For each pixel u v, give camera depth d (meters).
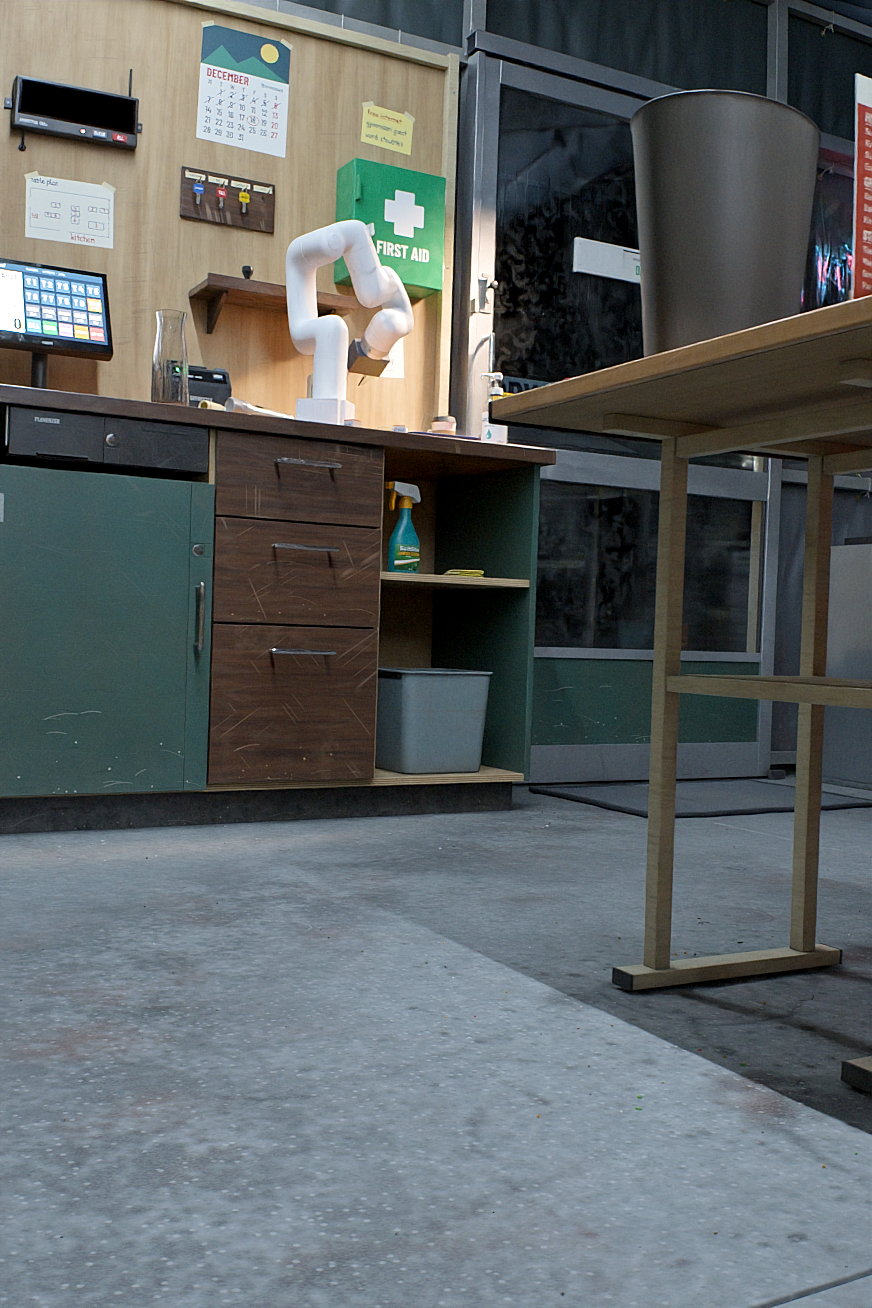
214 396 2.968
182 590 2.751
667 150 1.429
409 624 3.614
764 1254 0.932
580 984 1.652
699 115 1.405
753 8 4.229
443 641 3.589
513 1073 1.310
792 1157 1.115
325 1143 1.116
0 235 3.045
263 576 2.838
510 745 3.268
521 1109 1.211
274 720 2.862
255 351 3.361
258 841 2.665
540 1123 1.178
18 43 3.043
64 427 2.616
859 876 2.496
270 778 2.862
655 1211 1.002
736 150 1.408
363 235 3.082
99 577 2.666
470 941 1.861
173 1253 0.906
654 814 1.639
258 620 2.836
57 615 2.628
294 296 3.127
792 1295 0.875
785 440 1.461
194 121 3.261
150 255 3.220
